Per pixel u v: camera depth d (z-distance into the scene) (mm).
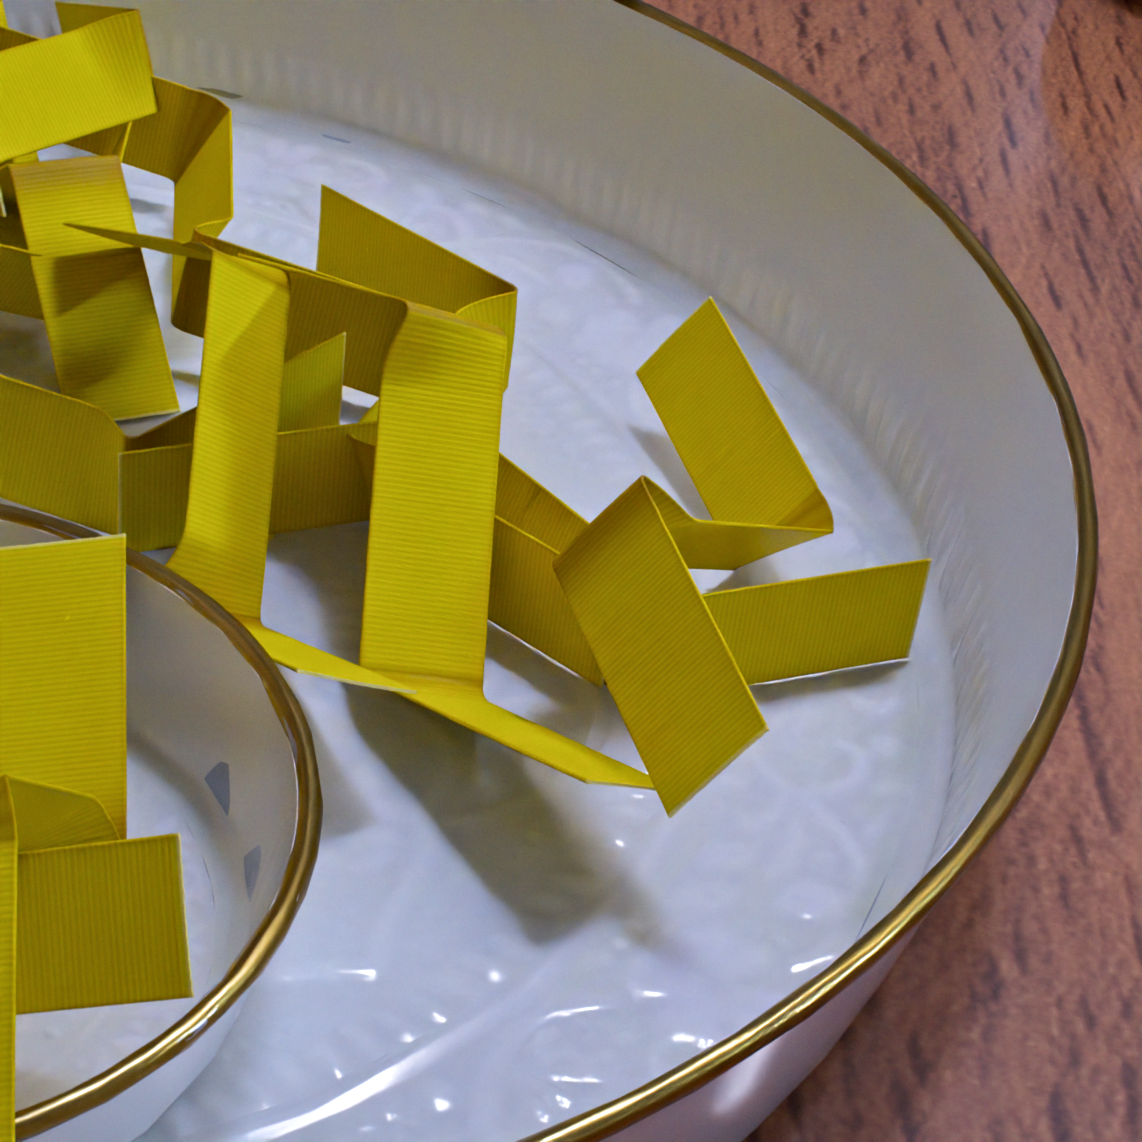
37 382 504
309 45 595
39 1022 369
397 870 407
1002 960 409
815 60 667
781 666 453
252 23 596
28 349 513
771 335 542
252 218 565
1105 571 498
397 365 442
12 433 468
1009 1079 388
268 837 386
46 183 502
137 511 458
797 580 442
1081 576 405
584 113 571
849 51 674
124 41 548
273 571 464
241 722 400
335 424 500
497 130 584
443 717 438
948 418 487
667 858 416
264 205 570
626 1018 387
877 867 420
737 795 431
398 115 593
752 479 484
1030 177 628
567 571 422
